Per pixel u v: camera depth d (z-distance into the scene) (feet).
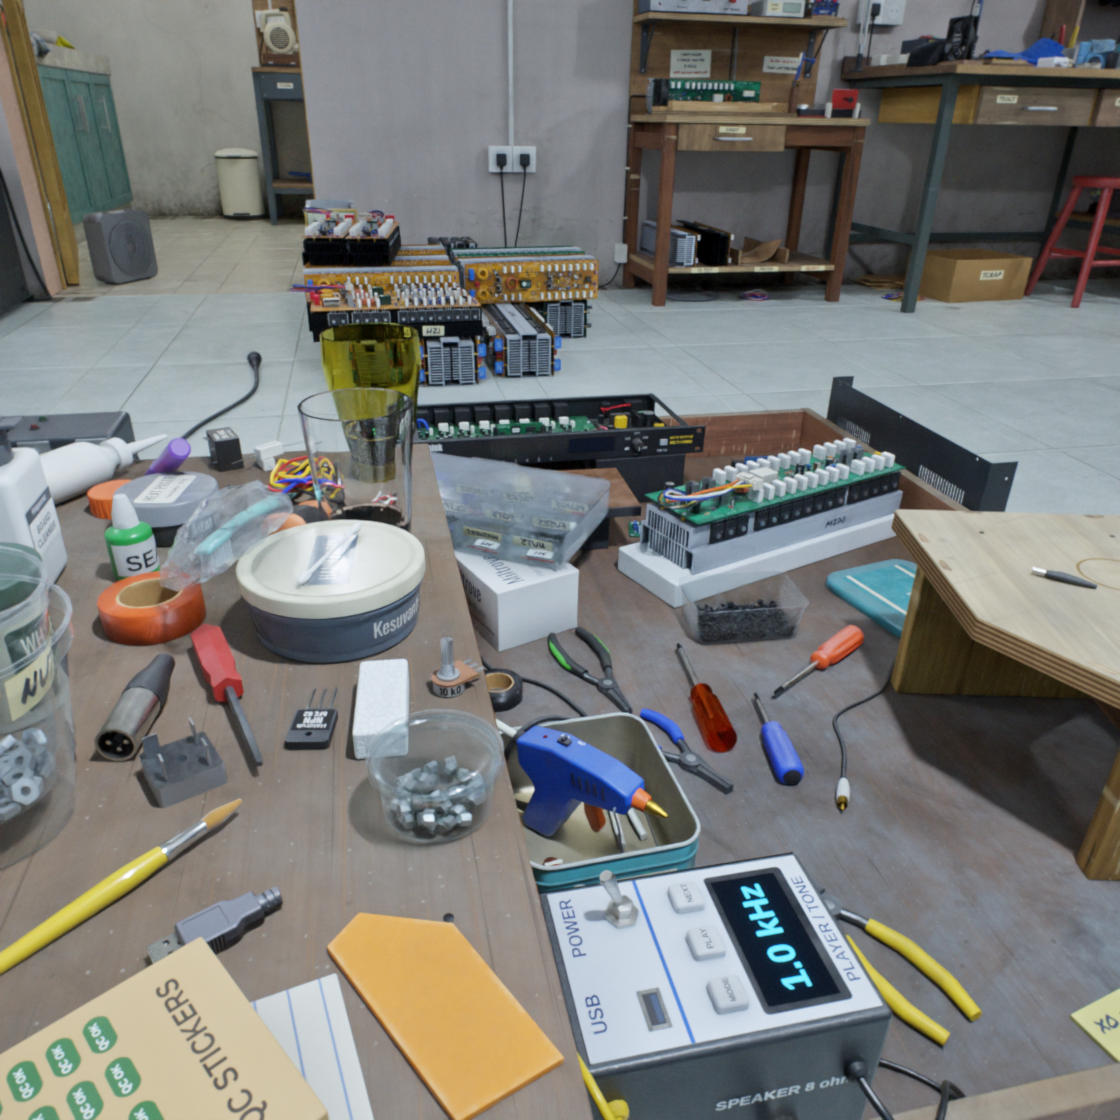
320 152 10.405
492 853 1.214
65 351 8.171
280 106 18.254
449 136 10.621
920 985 2.172
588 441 4.637
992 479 4.047
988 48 11.508
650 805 2.317
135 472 2.463
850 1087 1.208
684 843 2.243
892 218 12.278
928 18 11.180
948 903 2.401
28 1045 0.821
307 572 1.594
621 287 11.736
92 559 1.984
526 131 10.777
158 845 1.178
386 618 1.624
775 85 11.075
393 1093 0.914
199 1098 0.780
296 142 18.612
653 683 3.313
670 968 1.201
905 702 3.230
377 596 1.578
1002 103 9.499
